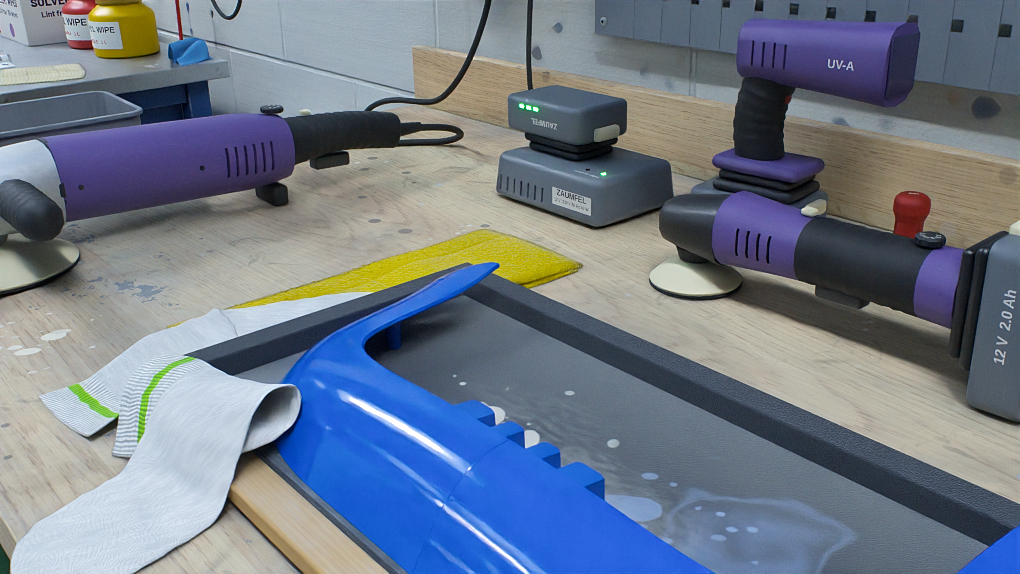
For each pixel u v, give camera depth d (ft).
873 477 1.496
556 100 2.953
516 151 3.069
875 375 1.977
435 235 2.797
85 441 1.802
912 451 1.717
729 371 2.005
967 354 1.831
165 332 2.074
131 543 1.509
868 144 2.730
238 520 1.571
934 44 2.550
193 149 2.784
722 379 1.745
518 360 1.927
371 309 2.071
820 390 1.925
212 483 1.587
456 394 1.806
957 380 1.950
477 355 1.950
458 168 3.429
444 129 3.487
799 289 2.388
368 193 3.180
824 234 2.053
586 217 2.805
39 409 1.915
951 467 1.669
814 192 2.739
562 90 3.087
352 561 1.391
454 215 2.957
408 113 4.239
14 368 2.080
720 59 3.172
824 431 1.577
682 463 1.581
